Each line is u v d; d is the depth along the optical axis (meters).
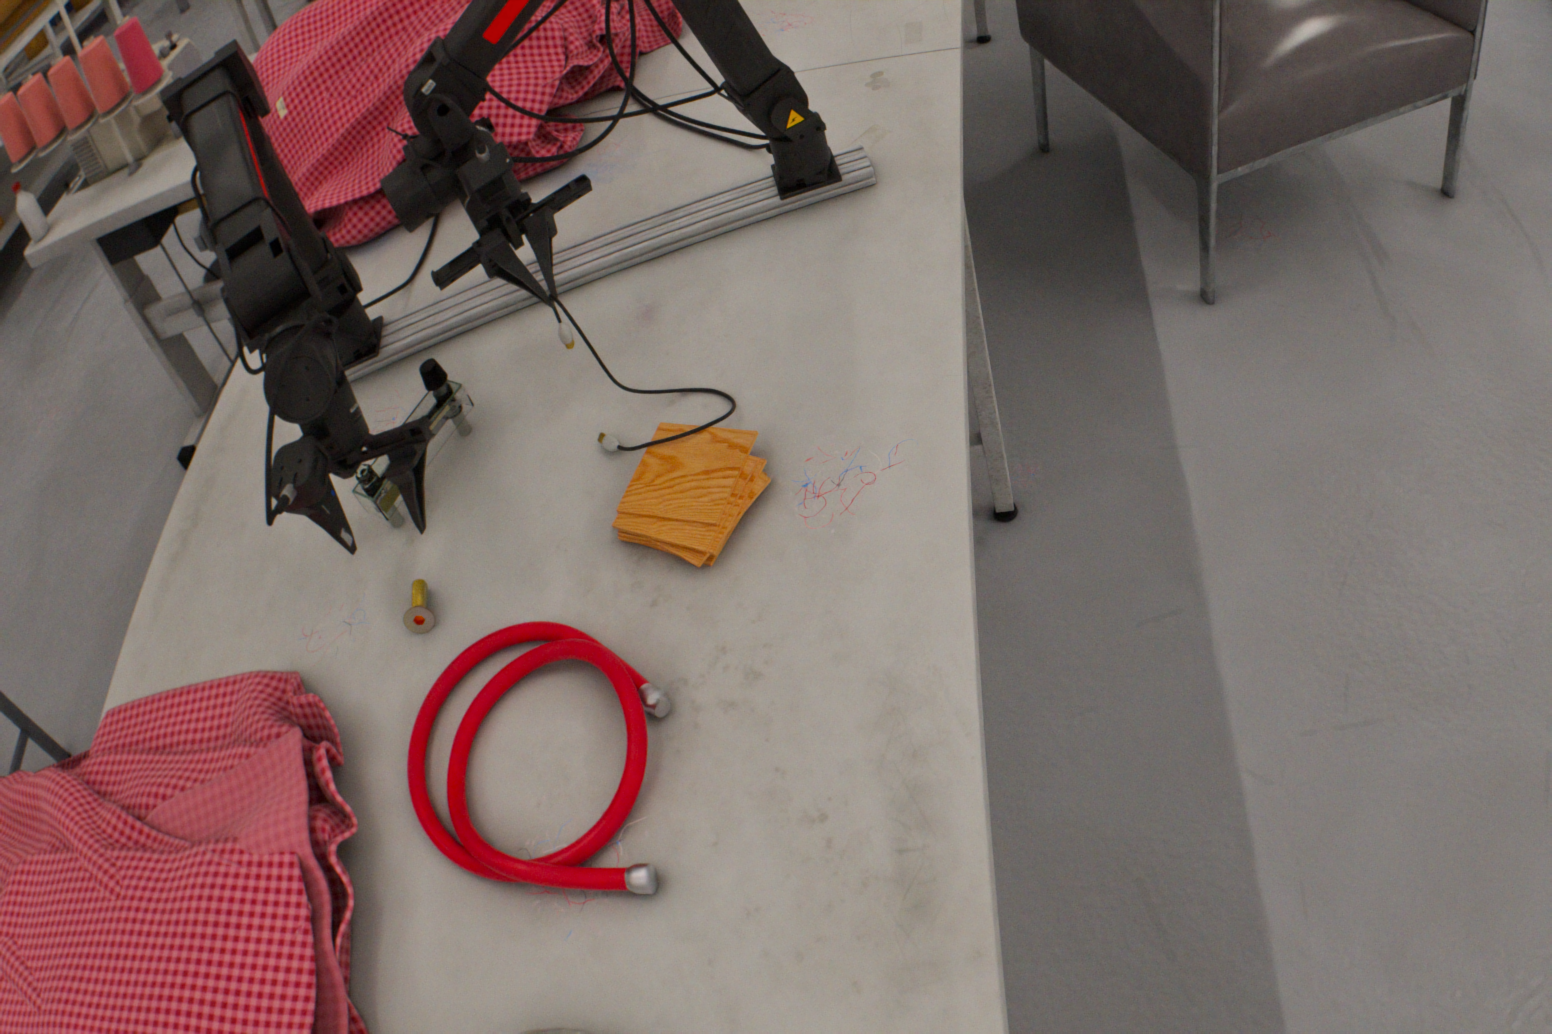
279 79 1.197
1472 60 2.196
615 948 0.705
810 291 1.111
